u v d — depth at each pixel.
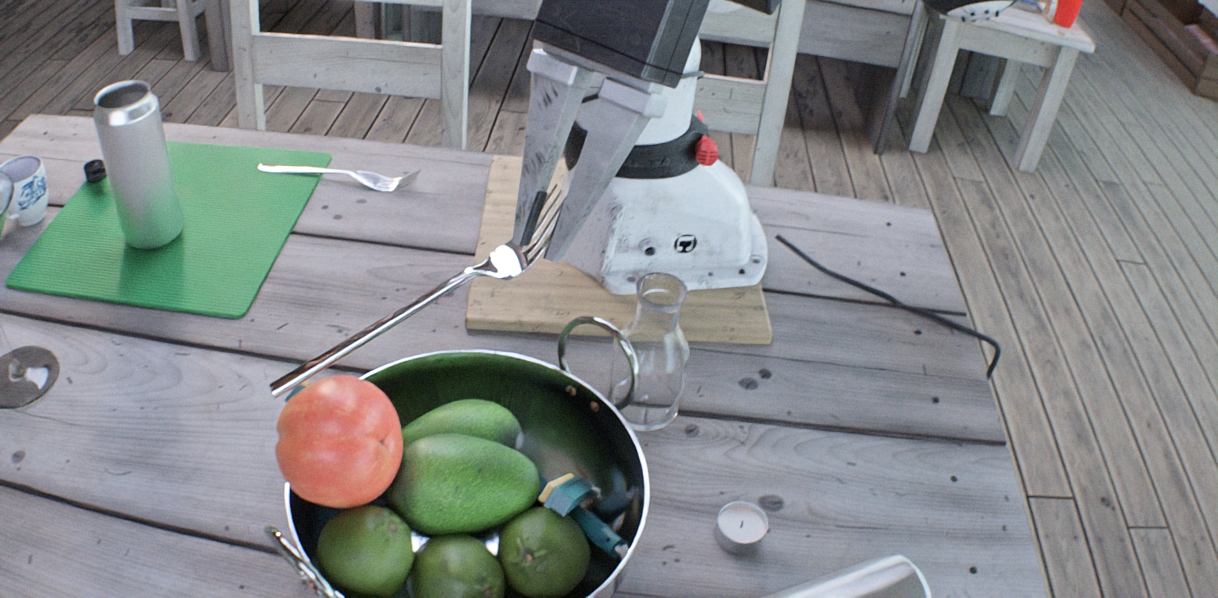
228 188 0.929
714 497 0.674
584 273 0.851
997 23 2.359
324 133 2.480
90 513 0.594
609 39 0.426
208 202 0.906
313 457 0.504
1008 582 0.622
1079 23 4.019
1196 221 2.591
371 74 1.432
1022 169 2.682
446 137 1.481
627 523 0.607
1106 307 2.163
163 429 0.670
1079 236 2.422
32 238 0.840
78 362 0.714
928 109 2.602
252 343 0.756
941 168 2.636
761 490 0.682
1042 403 1.864
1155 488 1.673
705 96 1.412
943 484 0.698
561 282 0.838
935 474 0.706
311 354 0.753
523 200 0.476
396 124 2.547
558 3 0.436
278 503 0.630
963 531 0.660
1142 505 1.634
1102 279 2.262
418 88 1.440
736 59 3.098
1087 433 1.793
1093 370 1.961
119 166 0.762
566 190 0.846
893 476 0.702
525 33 3.117
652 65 0.422
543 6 0.440
